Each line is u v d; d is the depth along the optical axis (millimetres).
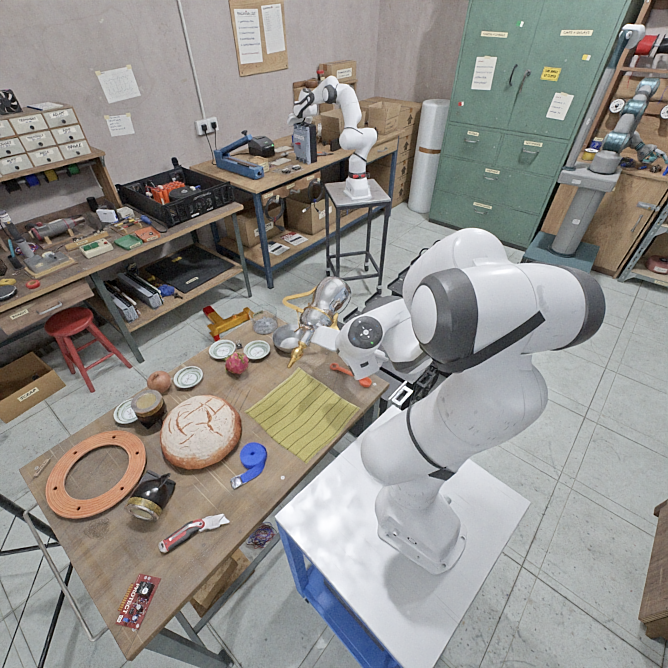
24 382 2363
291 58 3079
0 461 1962
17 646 1395
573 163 2447
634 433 2012
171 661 1355
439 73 3521
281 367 1295
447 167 3469
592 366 2376
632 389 2234
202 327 2733
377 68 3877
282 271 3272
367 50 3687
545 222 3180
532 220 3230
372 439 626
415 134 3865
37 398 2224
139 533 899
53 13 1910
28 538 1676
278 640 1393
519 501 911
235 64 2746
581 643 1370
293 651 1369
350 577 799
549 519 1693
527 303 378
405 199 4335
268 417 1139
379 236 3713
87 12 2006
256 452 1027
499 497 919
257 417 1140
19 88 1939
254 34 2742
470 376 427
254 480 993
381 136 3316
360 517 891
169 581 824
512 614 1438
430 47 3453
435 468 578
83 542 887
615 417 2090
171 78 2463
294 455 1045
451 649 1364
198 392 1219
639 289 2975
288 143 3212
